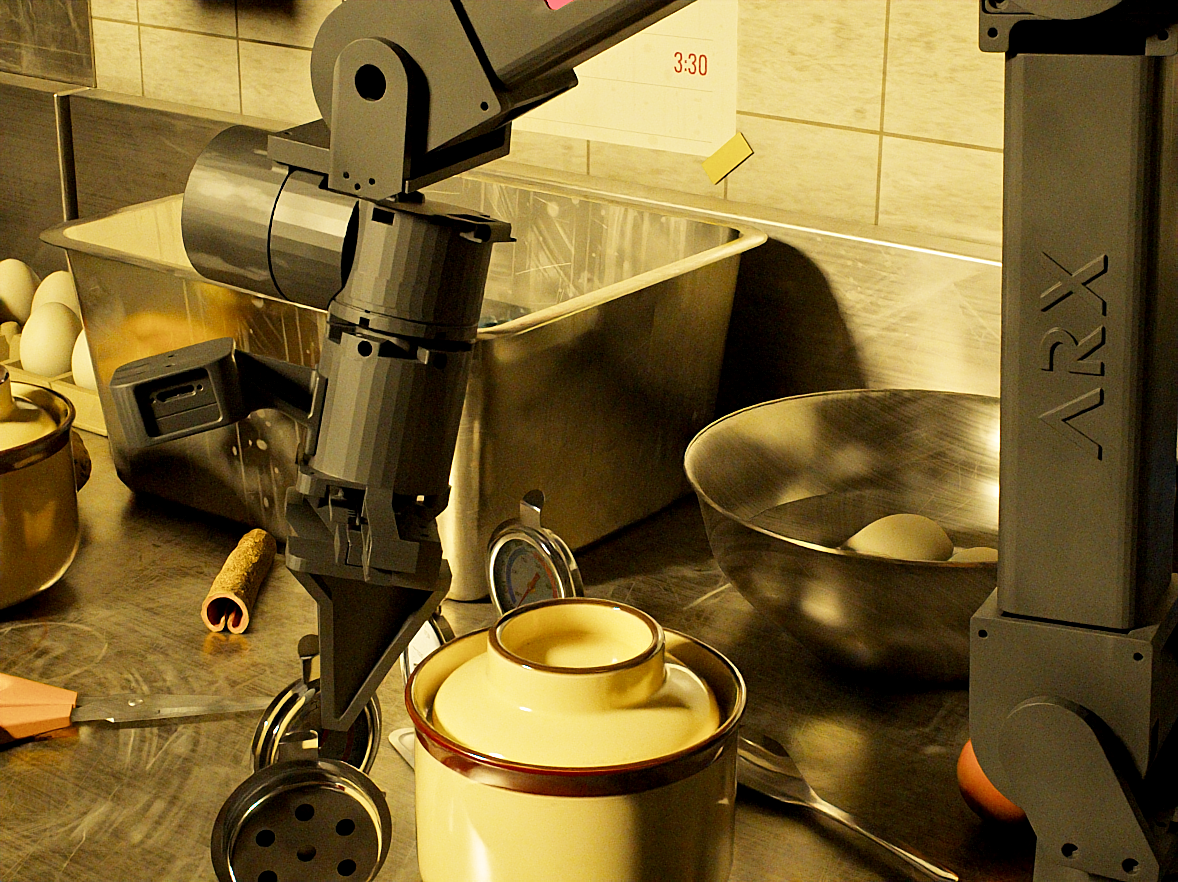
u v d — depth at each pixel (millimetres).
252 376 791
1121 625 675
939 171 1124
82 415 1274
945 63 1105
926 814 850
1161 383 663
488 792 714
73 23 1521
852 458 1089
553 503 1054
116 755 893
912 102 1123
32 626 1014
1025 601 687
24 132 1537
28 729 900
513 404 999
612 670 723
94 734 911
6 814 846
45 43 1546
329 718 808
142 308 1100
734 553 947
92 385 1277
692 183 1226
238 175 790
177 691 950
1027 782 690
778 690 954
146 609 1033
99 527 1131
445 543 1021
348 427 779
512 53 715
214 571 1077
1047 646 683
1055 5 609
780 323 1178
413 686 757
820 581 908
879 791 868
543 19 706
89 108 1493
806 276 1159
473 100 724
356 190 750
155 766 884
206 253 802
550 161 1287
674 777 715
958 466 1085
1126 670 672
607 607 773
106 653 986
